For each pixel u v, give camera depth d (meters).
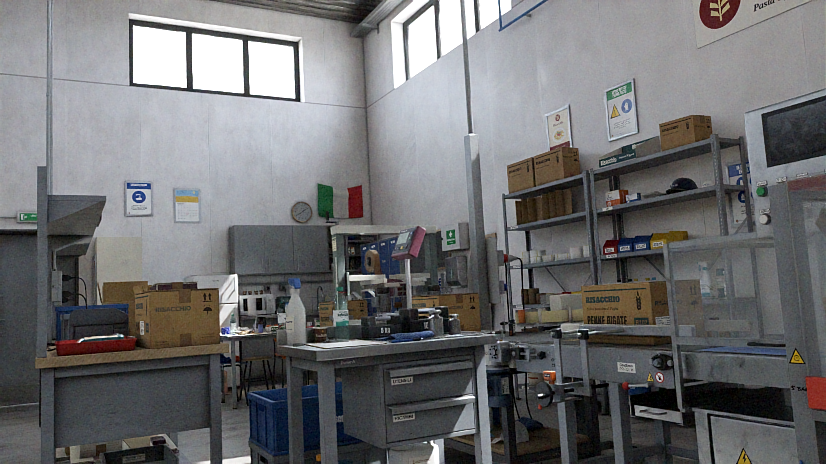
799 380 1.218
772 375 2.000
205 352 2.902
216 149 9.184
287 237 9.168
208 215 9.029
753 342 2.002
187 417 2.909
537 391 2.619
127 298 4.698
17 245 8.168
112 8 8.762
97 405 2.751
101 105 8.560
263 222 9.373
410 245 3.932
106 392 2.772
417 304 4.335
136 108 8.756
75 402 2.715
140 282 4.722
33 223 8.047
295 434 2.532
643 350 2.462
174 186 8.866
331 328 2.700
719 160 4.432
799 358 1.217
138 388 2.831
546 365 2.932
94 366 2.728
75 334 3.113
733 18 4.686
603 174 5.490
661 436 3.082
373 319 2.649
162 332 2.854
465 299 4.183
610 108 5.736
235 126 9.346
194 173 9.007
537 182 6.177
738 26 4.651
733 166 4.686
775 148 1.730
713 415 2.210
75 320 3.119
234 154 9.293
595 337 2.890
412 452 2.618
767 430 2.024
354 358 2.308
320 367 2.249
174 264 8.750
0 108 8.026
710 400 2.366
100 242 7.911
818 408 1.169
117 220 8.489
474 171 4.891
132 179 8.631
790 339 1.233
